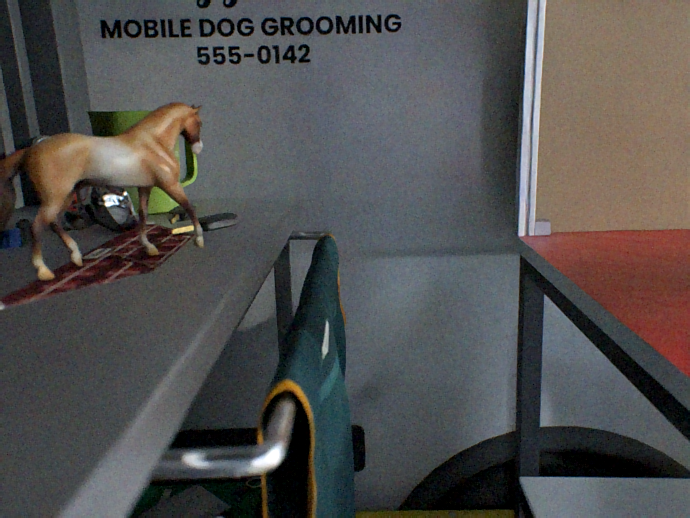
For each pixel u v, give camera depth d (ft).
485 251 4.292
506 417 4.563
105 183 1.873
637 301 2.406
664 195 3.695
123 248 2.220
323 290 2.231
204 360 1.345
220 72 4.064
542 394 4.519
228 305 1.587
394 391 4.523
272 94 4.082
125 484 0.908
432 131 4.130
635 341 2.075
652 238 3.513
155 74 4.070
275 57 4.048
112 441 0.904
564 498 3.746
